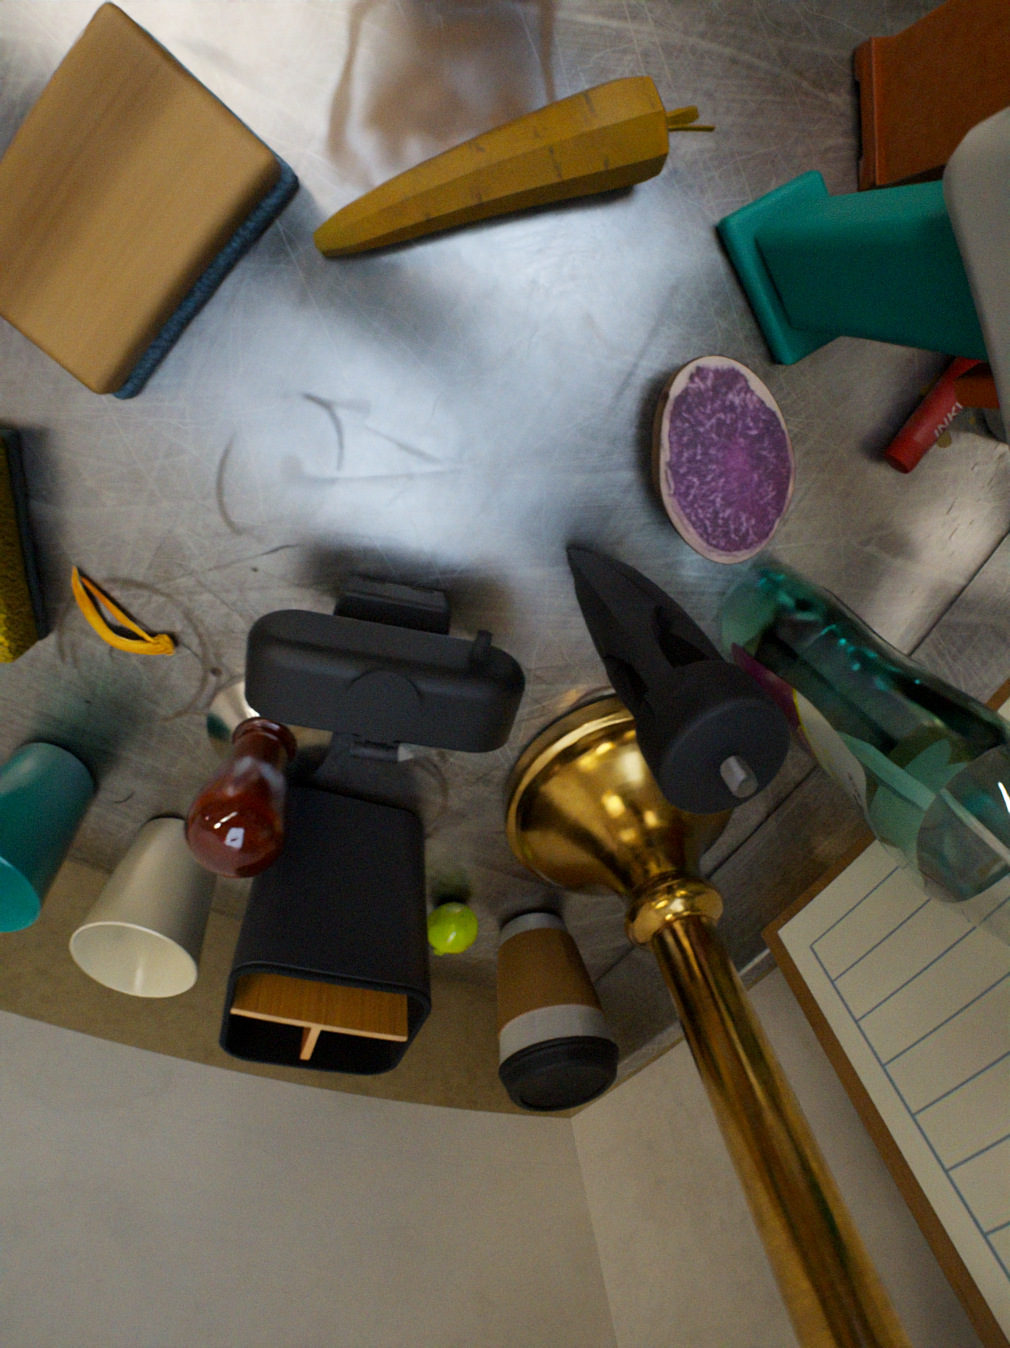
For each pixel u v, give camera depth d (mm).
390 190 154
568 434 219
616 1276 288
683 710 126
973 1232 150
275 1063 225
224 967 346
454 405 208
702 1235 261
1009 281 99
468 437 215
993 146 84
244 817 189
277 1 134
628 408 216
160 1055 278
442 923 317
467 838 315
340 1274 236
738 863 346
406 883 253
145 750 261
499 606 251
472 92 155
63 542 208
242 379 191
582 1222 320
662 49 153
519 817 287
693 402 194
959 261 112
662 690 137
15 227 134
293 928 208
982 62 122
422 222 161
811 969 253
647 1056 345
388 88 151
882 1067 203
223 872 192
